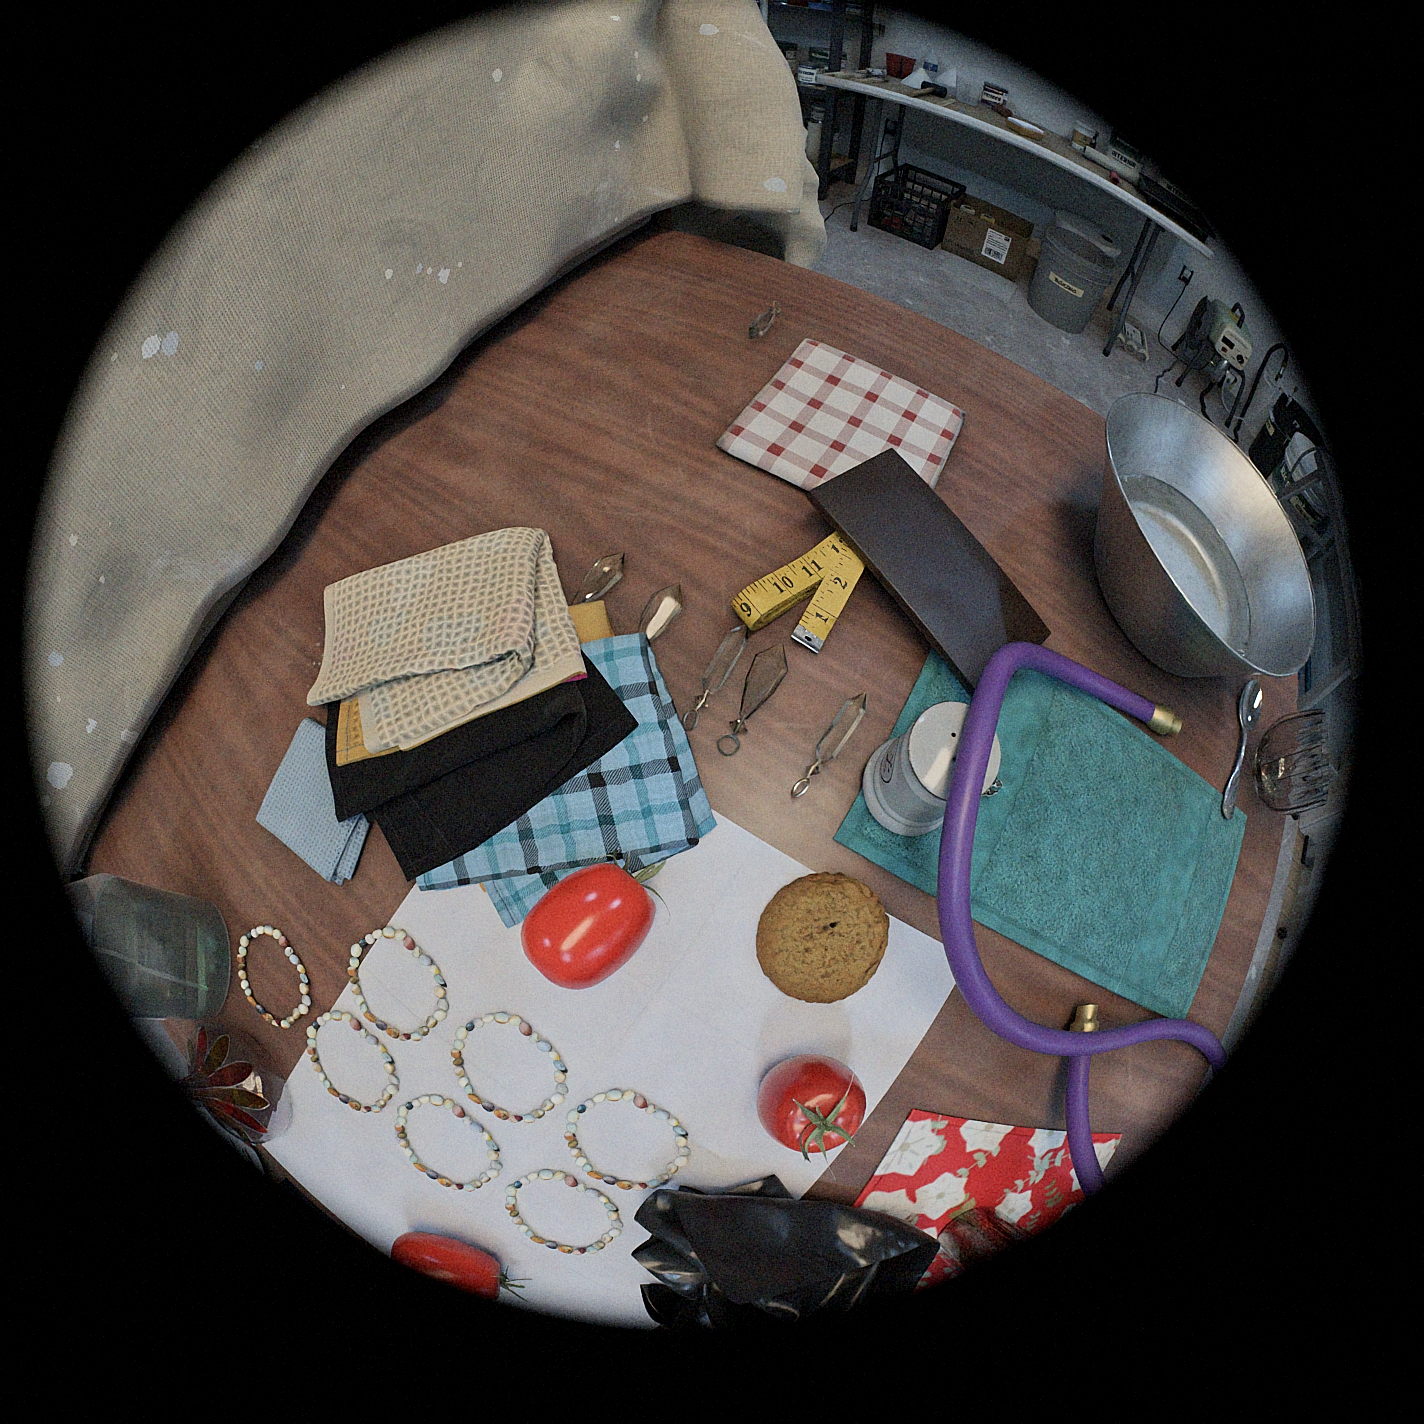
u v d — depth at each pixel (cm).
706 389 48.5
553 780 33.5
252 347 27.9
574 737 33.4
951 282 185.3
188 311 21.6
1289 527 30.7
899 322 53.8
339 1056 27.0
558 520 42.9
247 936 29.3
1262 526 33.6
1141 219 148.7
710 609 39.8
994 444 46.6
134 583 28.1
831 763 35.5
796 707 37.0
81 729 25.9
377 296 35.5
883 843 33.0
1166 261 156.1
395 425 48.1
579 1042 28.7
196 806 33.5
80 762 26.6
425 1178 23.7
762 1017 29.4
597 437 46.3
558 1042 28.7
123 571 26.6
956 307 177.2
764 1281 16.4
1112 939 29.3
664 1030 29.1
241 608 40.5
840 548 39.2
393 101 23.2
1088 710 36.1
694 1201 21.4
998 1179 22.9
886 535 38.4
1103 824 32.7
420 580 37.9
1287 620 29.9
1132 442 38.1
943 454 44.4
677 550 41.7
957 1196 22.7
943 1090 26.7
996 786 33.6
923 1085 27.0
